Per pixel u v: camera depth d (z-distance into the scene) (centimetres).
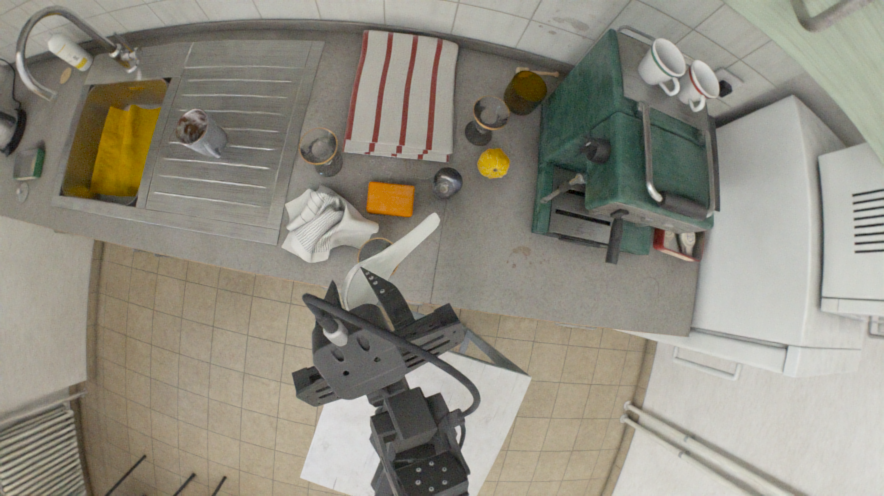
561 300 67.6
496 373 78.7
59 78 70.0
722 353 56.3
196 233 68.1
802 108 36.6
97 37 53.1
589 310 67.5
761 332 46.0
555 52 63.6
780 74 36.5
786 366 37.4
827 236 33.3
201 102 69.1
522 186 68.5
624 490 137.7
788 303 39.9
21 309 102.1
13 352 95.9
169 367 156.9
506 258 67.9
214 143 63.7
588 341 157.5
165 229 68.2
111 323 157.6
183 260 158.9
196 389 156.5
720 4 31.7
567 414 156.1
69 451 131.3
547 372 157.0
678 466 108.1
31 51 64.3
